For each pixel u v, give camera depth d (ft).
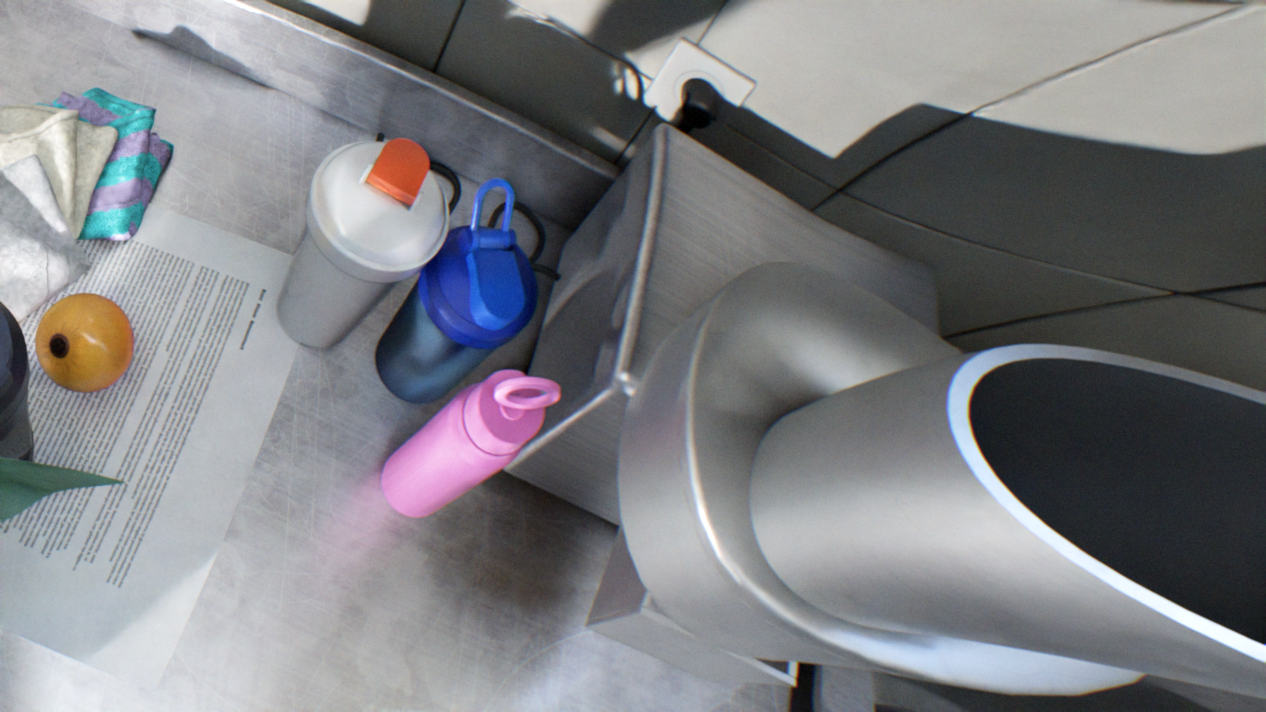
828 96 1.683
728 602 1.172
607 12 2.008
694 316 1.467
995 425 1.034
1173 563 0.945
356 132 2.808
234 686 2.062
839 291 1.348
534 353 2.298
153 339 2.527
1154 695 1.977
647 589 1.387
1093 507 0.993
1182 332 1.720
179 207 2.723
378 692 2.008
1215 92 1.369
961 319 1.923
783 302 1.351
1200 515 0.933
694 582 1.238
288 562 2.205
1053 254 1.685
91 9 3.073
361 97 2.695
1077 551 0.793
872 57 1.549
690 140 1.836
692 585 1.246
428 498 2.052
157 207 2.723
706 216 1.732
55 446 2.402
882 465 0.930
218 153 2.804
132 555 2.247
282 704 2.025
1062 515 1.015
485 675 1.983
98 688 2.090
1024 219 1.650
